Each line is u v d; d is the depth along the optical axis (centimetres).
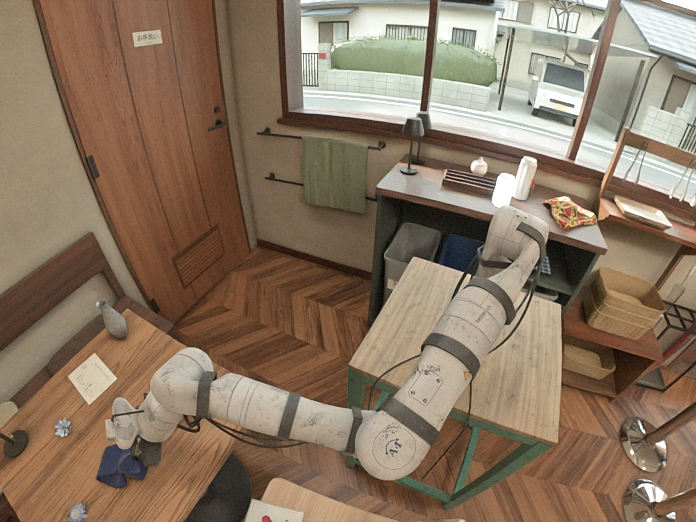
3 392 81.6
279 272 214.1
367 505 104.3
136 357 74.4
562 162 118.6
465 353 39.5
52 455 49.5
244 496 103.0
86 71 86.3
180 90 130.6
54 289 97.0
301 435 39.6
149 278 148.2
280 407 38.7
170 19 108.8
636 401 130.7
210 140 161.4
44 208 89.1
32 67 68.7
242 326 175.7
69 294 104.0
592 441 117.5
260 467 114.7
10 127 69.2
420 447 34.7
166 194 144.9
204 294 194.9
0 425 70.1
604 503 94.1
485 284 44.5
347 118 150.3
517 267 45.8
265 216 217.2
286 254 230.0
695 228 97.6
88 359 71.5
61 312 104.3
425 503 104.4
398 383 61.3
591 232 98.0
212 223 184.0
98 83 92.7
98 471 48.4
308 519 68.2
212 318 179.2
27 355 91.1
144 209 134.7
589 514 91.9
